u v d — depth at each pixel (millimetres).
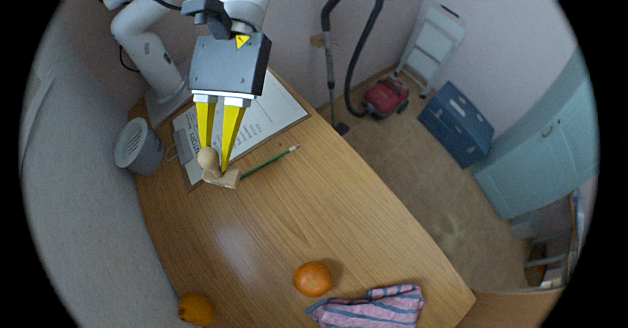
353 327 200
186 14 131
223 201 339
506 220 1054
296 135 401
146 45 276
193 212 325
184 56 511
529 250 811
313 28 800
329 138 399
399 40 1407
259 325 233
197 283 261
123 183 306
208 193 344
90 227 133
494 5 536
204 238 304
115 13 198
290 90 457
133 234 250
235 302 252
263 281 276
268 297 262
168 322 161
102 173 234
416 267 279
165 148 387
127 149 317
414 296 215
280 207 337
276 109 425
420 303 220
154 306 165
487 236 1024
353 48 1126
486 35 786
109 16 187
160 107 424
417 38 1411
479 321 162
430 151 1387
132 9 182
